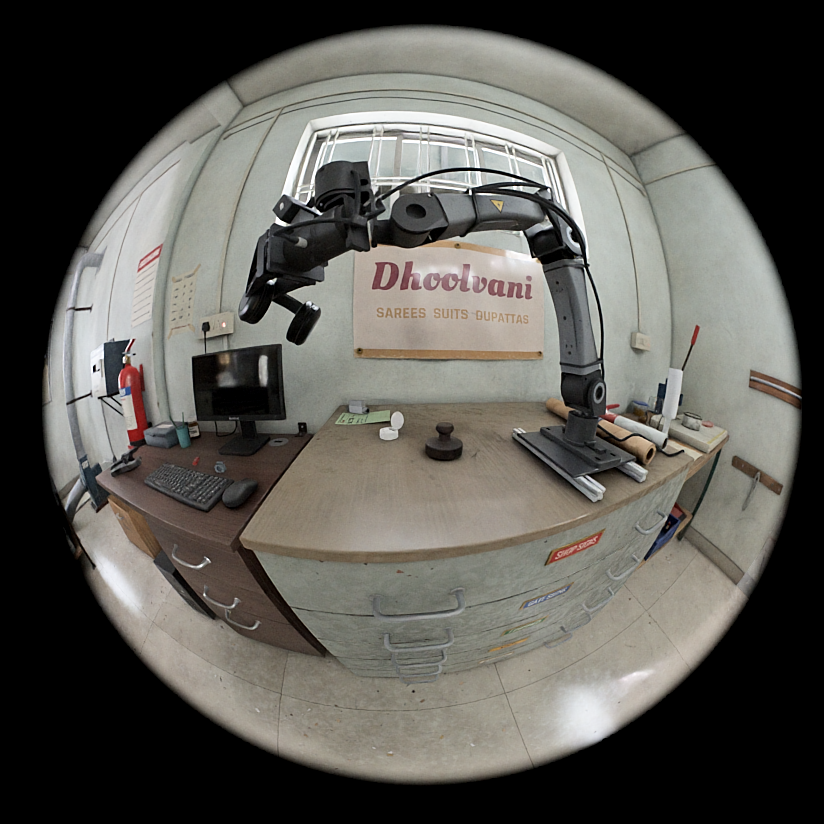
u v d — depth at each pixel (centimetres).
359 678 40.7
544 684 31.1
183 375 69.1
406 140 69.8
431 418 66.8
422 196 20.6
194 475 40.2
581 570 29.9
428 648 24.5
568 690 23.7
